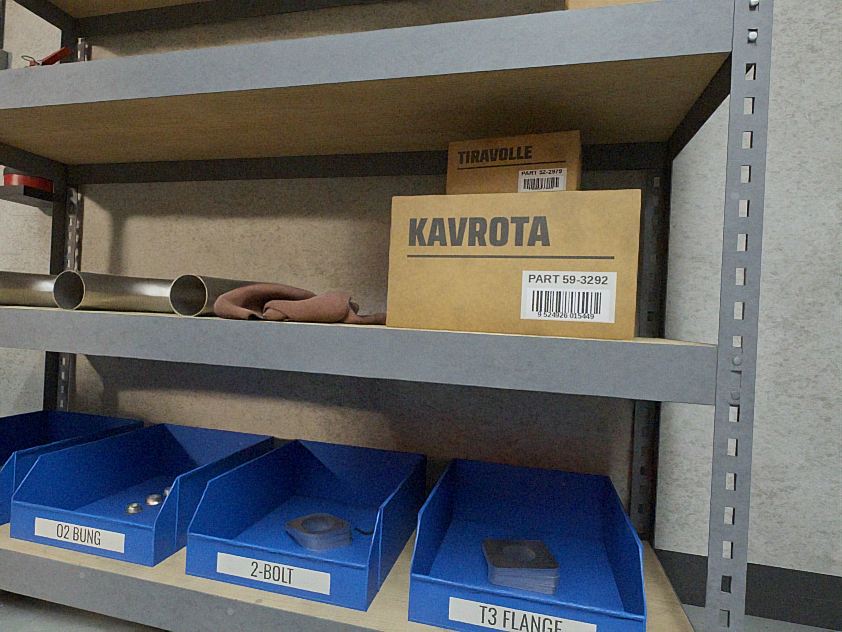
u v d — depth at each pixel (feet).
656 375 1.783
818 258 2.873
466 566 2.582
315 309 2.464
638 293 3.115
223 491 2.655
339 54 2.112
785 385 2.907
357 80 2.089
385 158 3.483
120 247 4.128
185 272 3.964
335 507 3.285
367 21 3.599
